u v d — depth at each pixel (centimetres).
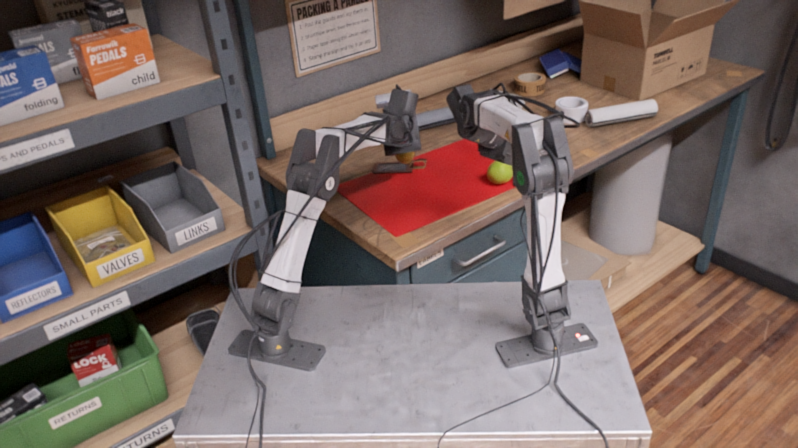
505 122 126.6
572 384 129.9
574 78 246.8
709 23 229.1
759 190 268.3
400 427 123.6
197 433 125.3
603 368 132.9
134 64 135.7
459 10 236.6
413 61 232.7
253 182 156.4
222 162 201.6
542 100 231.7
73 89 139.9
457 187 184.7
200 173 198.5
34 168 169.1
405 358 138.5
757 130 259.6
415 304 152.7
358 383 133.4
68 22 142.2
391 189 185.9
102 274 146.1
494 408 126.0
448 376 133.5
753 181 268.8
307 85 209.7
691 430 223.3
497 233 184.1
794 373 241.3
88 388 156.1
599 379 130.5
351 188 187.7
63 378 180.3
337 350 141.7
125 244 159.2
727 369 244.8
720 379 241.0
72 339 182.9
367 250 168.3
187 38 180.3
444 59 239.6
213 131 195.8
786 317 265.8
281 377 136.0
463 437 122.1
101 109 129.7
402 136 155.4
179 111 138.4
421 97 238.9
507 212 178.3
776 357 248.3
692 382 240.6
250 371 133.2
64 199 165.0
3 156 121.0
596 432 120.2
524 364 134.7
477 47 249.3
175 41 178.6
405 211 175.8
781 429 221.5
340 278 195.1
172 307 203.6
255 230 135.7
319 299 156.3
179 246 155.8
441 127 218.3
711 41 260.3
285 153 209.2
